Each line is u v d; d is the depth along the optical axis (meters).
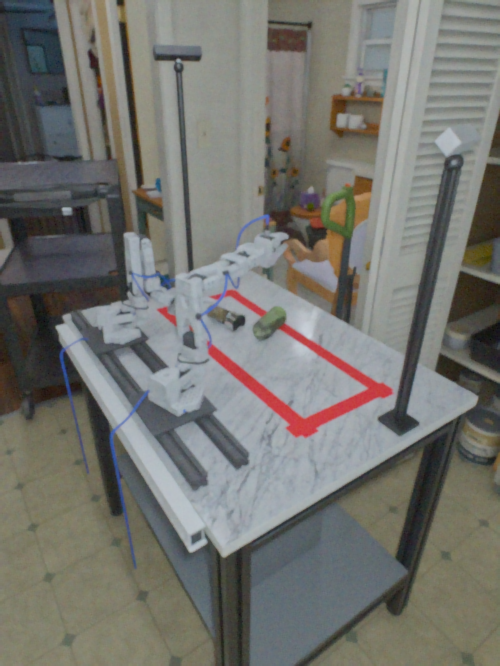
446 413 0.950
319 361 1.120
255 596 1.205
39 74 5.928
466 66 1.181
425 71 1.119
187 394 0.913
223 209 2.359
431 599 1.437
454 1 1.078
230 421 0.924
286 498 0.756
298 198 4.799
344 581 1.242
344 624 1.147
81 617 1.383
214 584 0.805
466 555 1.570
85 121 4.116
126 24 3.139
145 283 1.110
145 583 1.477
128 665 1.272
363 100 3.864
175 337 1.218
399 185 1.242
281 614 1.165
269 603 1.189
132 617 1.384
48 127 5.944
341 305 1.676
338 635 1.162
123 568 1.521
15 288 1.897
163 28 1.836
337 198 1.440
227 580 0.742
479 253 1.846
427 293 0.766
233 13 1.982
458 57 1.152
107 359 1.067
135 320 1.161
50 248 2.309
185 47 1.163
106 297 3.371
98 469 1.902
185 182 1.318
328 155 4.365
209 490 0.770
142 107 3.398
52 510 1.722
